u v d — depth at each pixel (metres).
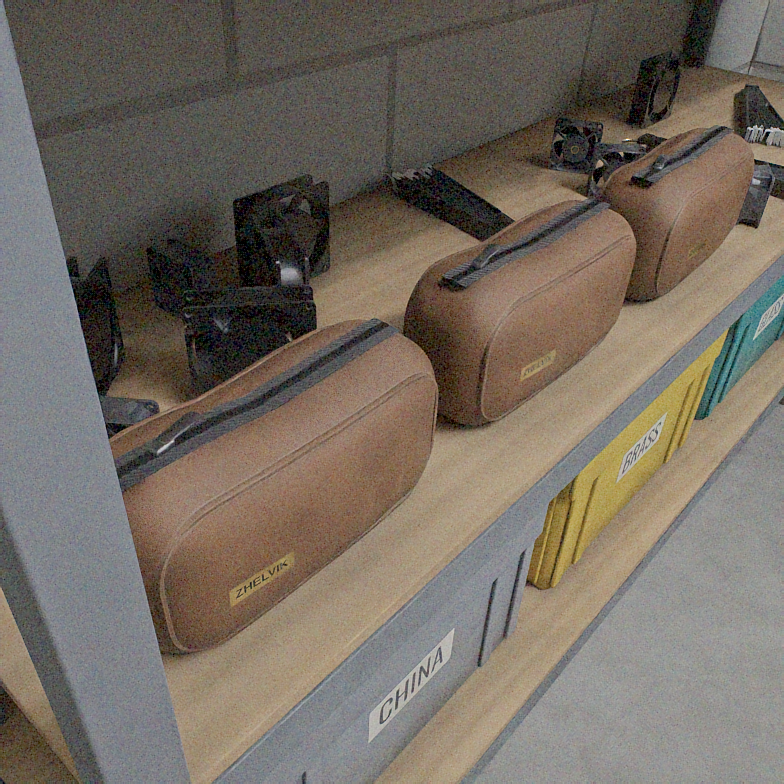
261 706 0.398
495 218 0.829
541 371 0.565
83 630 0.258
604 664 1.020
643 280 0.702
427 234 0.837
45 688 0.300
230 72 0.713
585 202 0.621
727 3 1.505
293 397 0.413
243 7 0.691
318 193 0.708
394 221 0.859
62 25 0.580
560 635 0.911
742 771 0.913
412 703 0.746
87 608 0.255
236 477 0.369
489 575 0.736
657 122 1.170
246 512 0.369
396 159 0.946
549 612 0.936
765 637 1.064
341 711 0.603
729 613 1.093
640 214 0.671
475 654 0.836
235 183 0.773
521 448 0.565
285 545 0.397
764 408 1.285
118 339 0.617
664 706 0.976
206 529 0.355
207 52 0.684
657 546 1.059
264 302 0.536
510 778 0.895
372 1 0.804
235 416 0.395
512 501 0.533
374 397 0.427
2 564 0.245
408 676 0.702
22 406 0.203
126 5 0.611
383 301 0.722
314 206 0.730
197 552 0.355
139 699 0.299
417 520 0.505
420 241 0.823
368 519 0.454
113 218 0.685
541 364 0.556
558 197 0.931
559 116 1.174
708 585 1.131
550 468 0.565
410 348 0.456
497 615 0.818
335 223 0.849
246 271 0.713
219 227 0.782
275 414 0.402
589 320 0.590
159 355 0.639
